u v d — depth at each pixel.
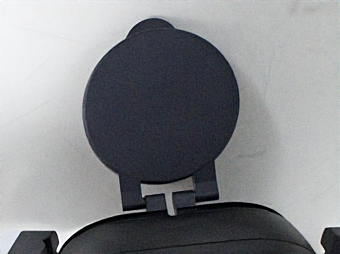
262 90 0.099
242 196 0.118
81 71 0.098
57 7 0.090
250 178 0.114
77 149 0.111
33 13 0.091
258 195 0.117
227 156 0.110
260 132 0.106
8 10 0.091
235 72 0.097
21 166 0.116
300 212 0.120
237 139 0.107
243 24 0.090
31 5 0.090
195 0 0.088
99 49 0.095
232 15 0.089
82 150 0.112
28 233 0.106
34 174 0.117
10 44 0.095
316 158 0.109
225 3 0.088
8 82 0.101
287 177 0.113
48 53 0.096
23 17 0.092
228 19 0.090
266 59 0.094
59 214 0.126
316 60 0.094
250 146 0.108
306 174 0.112
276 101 0.100
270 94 0.099
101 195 0.120
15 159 0.114
